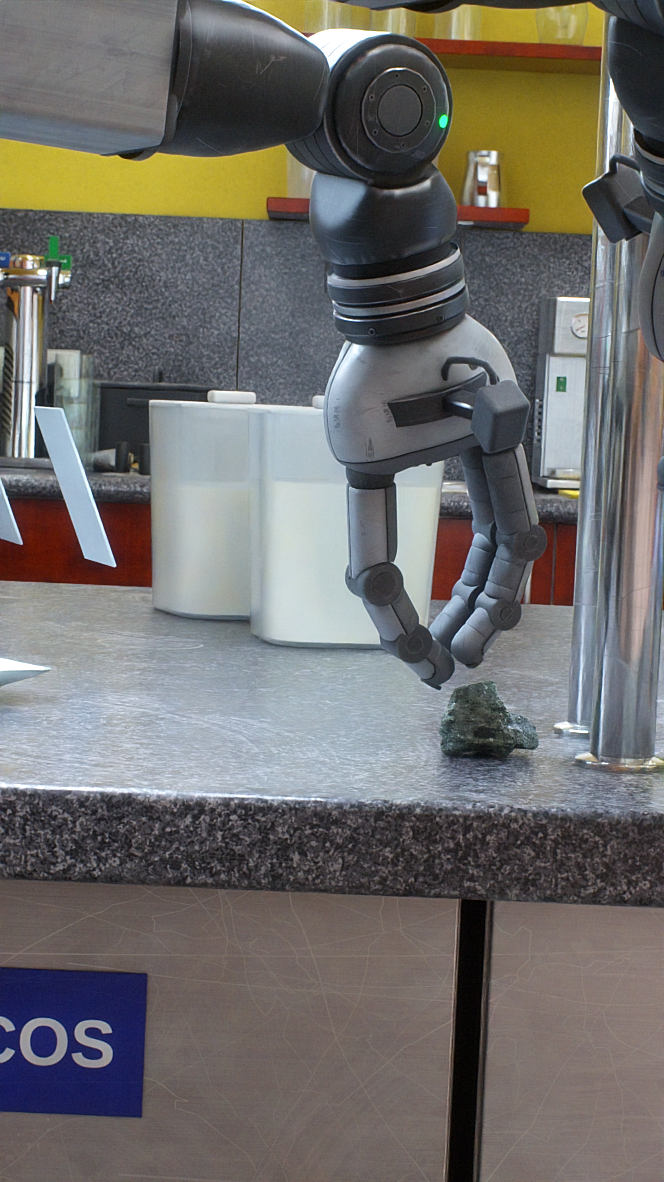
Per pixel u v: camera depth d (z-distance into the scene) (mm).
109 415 4739
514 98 5017
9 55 971
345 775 1104
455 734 1167
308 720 1283
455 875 1040
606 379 1250
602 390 1251
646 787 1108
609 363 1249
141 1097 1078
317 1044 1078
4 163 5025
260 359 5044
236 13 1026
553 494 4585
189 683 1420
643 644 1150
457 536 4428
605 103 1246
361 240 1072
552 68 4937
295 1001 1077
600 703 1157
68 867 1040
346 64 1048
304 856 1039
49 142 1036
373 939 1075
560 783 1109
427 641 1149
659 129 870
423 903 1073
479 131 5022
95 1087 1078
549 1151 1082
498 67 4958
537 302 5036
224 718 1276
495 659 1626
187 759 1130
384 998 1077
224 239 5026
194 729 1230
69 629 1697
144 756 1134
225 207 5033
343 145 1053
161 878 1040
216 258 5029
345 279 1102
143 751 1149
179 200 5031
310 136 1066
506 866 1040
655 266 907
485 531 1166
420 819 1038
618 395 1145
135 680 1422
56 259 4781
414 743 1215
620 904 1043
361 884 1040
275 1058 1079
